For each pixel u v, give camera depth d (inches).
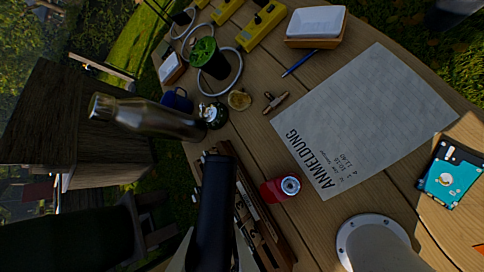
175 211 57.92
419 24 26.27
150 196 54.25
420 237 6.75
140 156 61.90
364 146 9.34
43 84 41.48
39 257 21.98
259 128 13.63
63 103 45.31
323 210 10.00
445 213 6.29
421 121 7.73
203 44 13.48
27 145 30.13
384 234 6.64
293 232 10.72
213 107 14.88
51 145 35.78
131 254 42.17
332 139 10.45
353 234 8.19
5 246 19.96
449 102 6.89
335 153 10.21
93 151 46.69
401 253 4.87
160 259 46.40
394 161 8.30
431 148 7.26
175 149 62.93
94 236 33.07
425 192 6.96
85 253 29.55
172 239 56.47
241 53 16.23
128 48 122.88
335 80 10.92
